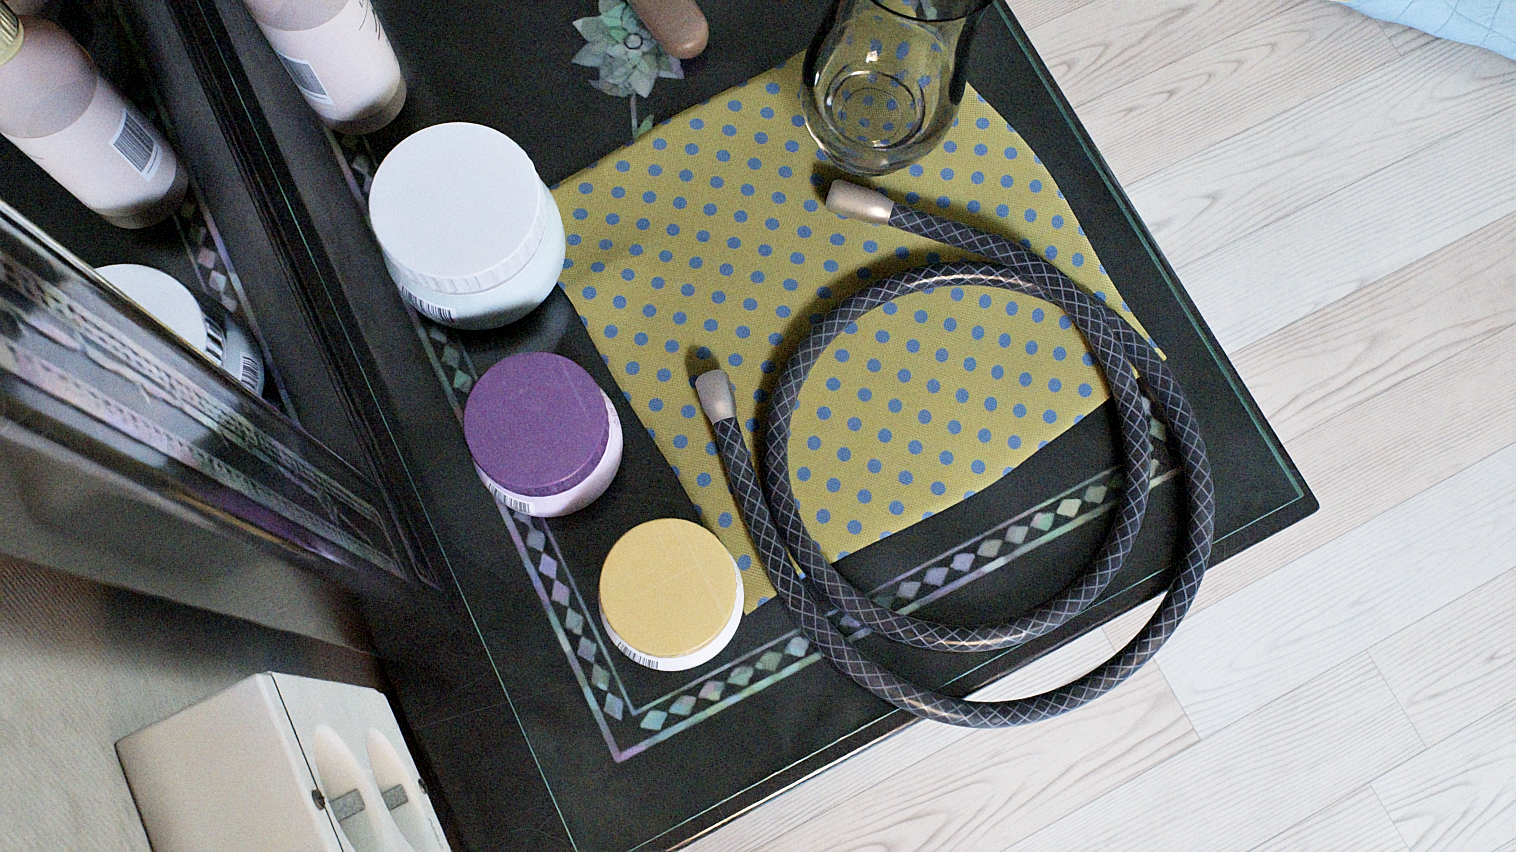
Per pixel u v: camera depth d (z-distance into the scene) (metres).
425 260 0.537
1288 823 1.232
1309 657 1.275
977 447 0.586
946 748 1.240
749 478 0.565
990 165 0.624
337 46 0.544
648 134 0.622
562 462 0.524
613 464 0.560
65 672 0.296
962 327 0.601
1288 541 1.306
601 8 0.646
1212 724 1.255
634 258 0.603
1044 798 1.231
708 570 0.516
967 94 0.634
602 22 0.644
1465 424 1.345
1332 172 1.418
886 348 0.598
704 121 0.625
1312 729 1.256
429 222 0.542
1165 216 1.398
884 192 0.619
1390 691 1.269
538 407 0.530
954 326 0.601
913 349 0.598
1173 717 1.255
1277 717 1.258
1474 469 1.332
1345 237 1.398
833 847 1.213
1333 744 1.253
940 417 0.589
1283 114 1.436
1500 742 1.259
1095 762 1.241
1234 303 1.373
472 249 0.539
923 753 1.238
